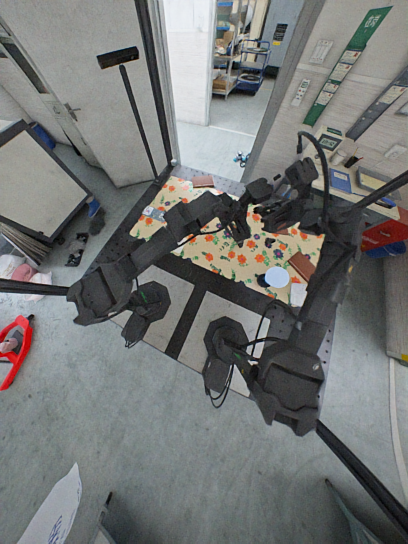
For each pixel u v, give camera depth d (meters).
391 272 1.349
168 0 1.345
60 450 0.914
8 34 0.871
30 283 0.478
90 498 0.815
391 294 1.276
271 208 0.307
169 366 1.168
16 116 2.029
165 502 0.806
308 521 0.765
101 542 0.677
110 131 1.313
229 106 2.987
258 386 0.199
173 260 0.752
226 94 2.973
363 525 0.697
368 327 1.221
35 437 0.941
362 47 0.579
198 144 2.378
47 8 0.632
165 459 0.907
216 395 1.077
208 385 0.483
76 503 0.768
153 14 0.727
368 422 0.939
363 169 0.995
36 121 2.246
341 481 0.823
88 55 0.806
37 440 0.934
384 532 0.759
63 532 0.703
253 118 2.745
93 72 0.893
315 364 0.185
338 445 0.360
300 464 0.867
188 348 0.577
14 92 1.787
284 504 0.791
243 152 2.267
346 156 0.980
